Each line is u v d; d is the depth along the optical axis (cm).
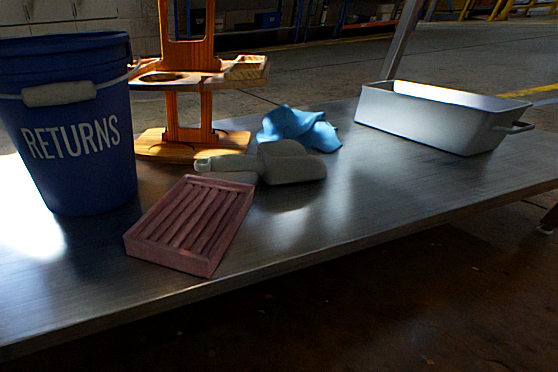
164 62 61.5
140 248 39.0
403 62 266.7
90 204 48.5
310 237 42.3
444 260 66.9
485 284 60.7
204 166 51.1
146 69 63.8
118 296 35.5
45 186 46.6
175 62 60.9
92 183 46.1
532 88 174.3
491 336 51.6
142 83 53.4
